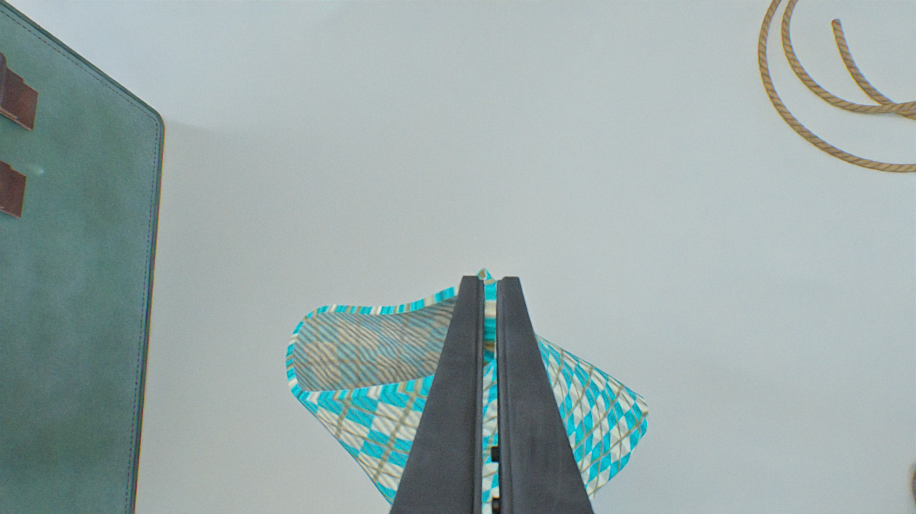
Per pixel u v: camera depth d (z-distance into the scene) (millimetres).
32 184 406
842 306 440
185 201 519
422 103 520
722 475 418
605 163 488
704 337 444
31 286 395
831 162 468
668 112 494
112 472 441
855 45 492
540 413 108
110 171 475
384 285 481
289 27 556
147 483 459
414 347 193
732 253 458
